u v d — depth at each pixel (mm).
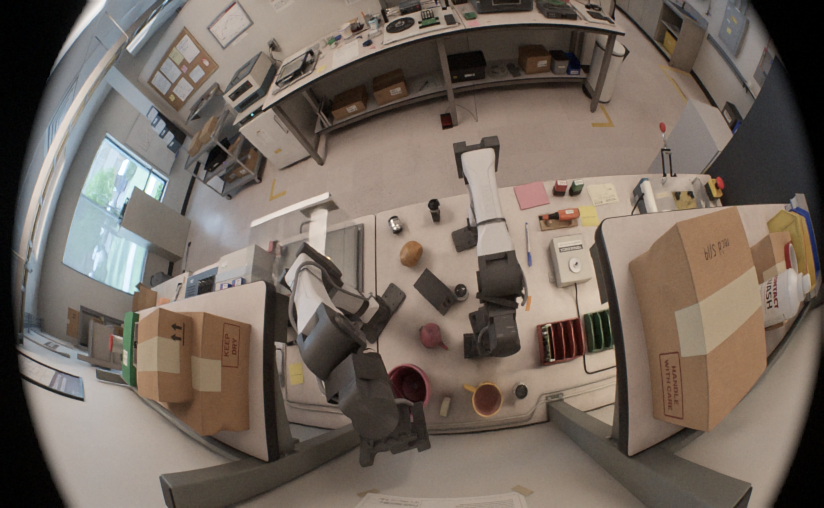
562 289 768
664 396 194
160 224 2531
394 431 354
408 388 806
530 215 857
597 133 1782
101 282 1576
